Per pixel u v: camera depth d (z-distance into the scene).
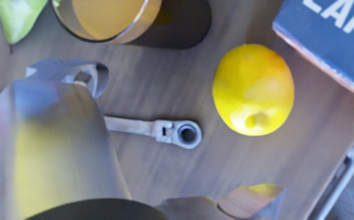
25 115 0.097
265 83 0.217
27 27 0.337
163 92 0.312
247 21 0.280
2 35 0.371
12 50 0.369
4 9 0.309
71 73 0.157
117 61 0.325
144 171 0.328
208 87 0.297
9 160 0.084
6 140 0.089
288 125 0.277
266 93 0.216
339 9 0.150
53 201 0.079
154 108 0.317
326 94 0.265
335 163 0.268
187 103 0.305
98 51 0.332
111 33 0.190
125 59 0.322
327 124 0.267
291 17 0.157
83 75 0.169
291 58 0.271
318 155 0.272
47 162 0.086
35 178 0.082
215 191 0.305
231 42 0.286
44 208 0.077
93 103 0.119
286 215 0.286
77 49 0.340
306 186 0.278
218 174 0.303
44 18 0.350
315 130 0.271
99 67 0.203
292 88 0.229
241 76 0.222
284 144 0.280
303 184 0.278
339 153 0.266
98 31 0.193
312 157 0.274
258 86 0.217
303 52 0.195
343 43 0.151
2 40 0.372
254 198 0.137
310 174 0.276
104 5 0.189
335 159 0.268
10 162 0.084
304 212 0.280
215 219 0.116
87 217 0.070
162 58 0.309
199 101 0.301
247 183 0.294
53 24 0.346
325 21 0.153
